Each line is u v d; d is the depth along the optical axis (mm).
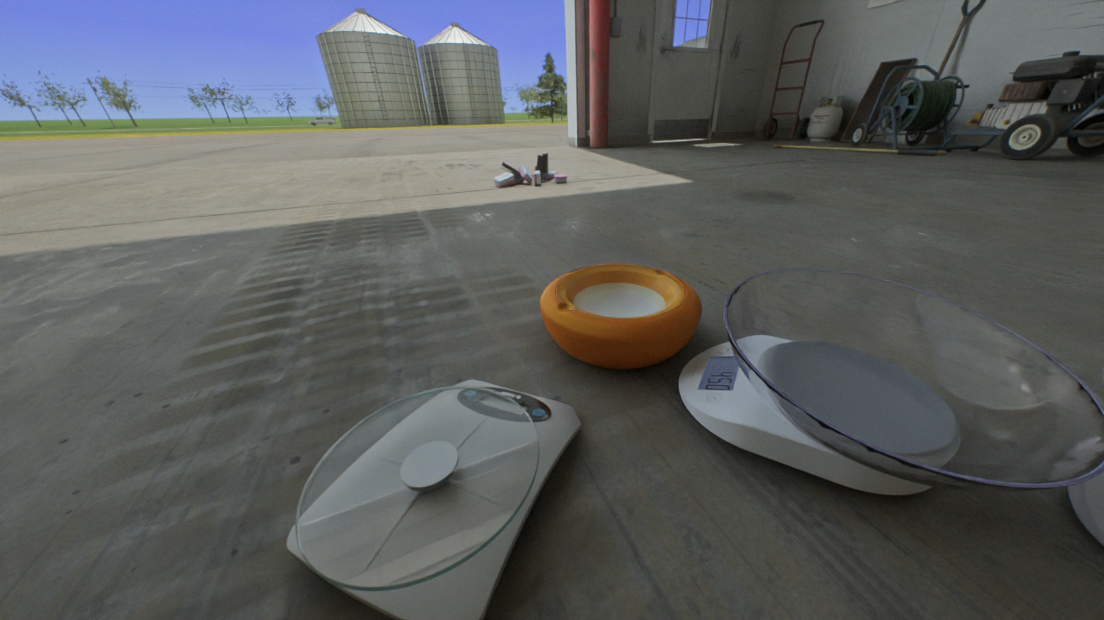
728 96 4744
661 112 4450
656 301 518
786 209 1194
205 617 232
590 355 428
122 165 3393
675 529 275
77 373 470
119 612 235
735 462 326
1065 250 792
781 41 4555
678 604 232
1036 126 2111
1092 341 482
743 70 4675
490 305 617
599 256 826
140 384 447
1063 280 655
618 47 3916
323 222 1179
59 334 562
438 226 1100
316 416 390
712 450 339
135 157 4389
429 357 484
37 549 272
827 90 4195
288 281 734
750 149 3345
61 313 627
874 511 283
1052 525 271
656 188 1606
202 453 349
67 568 260
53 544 275
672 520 281
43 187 2103
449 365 467
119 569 258
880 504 288
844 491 299
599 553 261
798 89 4489
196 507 299
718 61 4482
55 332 568
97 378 459
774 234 947
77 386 446
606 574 248
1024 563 249
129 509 299
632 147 3927
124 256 906
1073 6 2616
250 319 592
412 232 1045
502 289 675
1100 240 846
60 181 2345
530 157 3124
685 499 296
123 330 569
